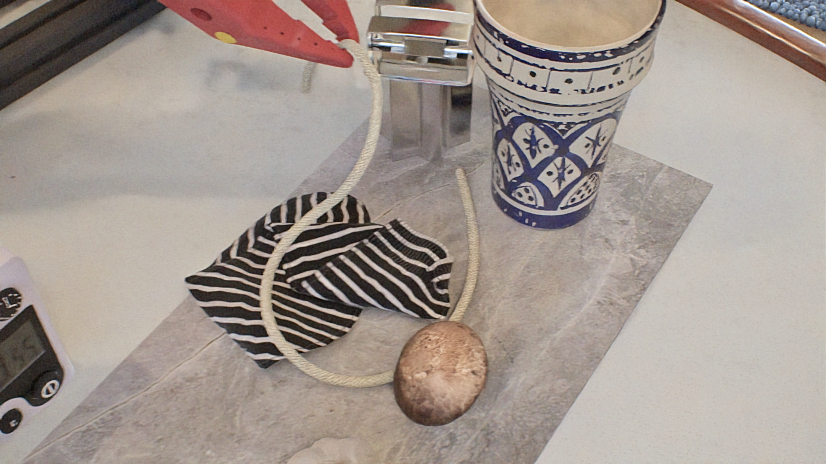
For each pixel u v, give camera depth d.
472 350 0.464
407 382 0.464
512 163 0.525
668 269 0.541
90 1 0.644
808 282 0.535
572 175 0.521
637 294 0.527
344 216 0.560
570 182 0.525
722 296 0.529
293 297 0.519
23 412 0.474
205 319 0.518
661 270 0.540
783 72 0.644
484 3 0.493
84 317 0.522
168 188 0.581
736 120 0.615
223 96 0.631
